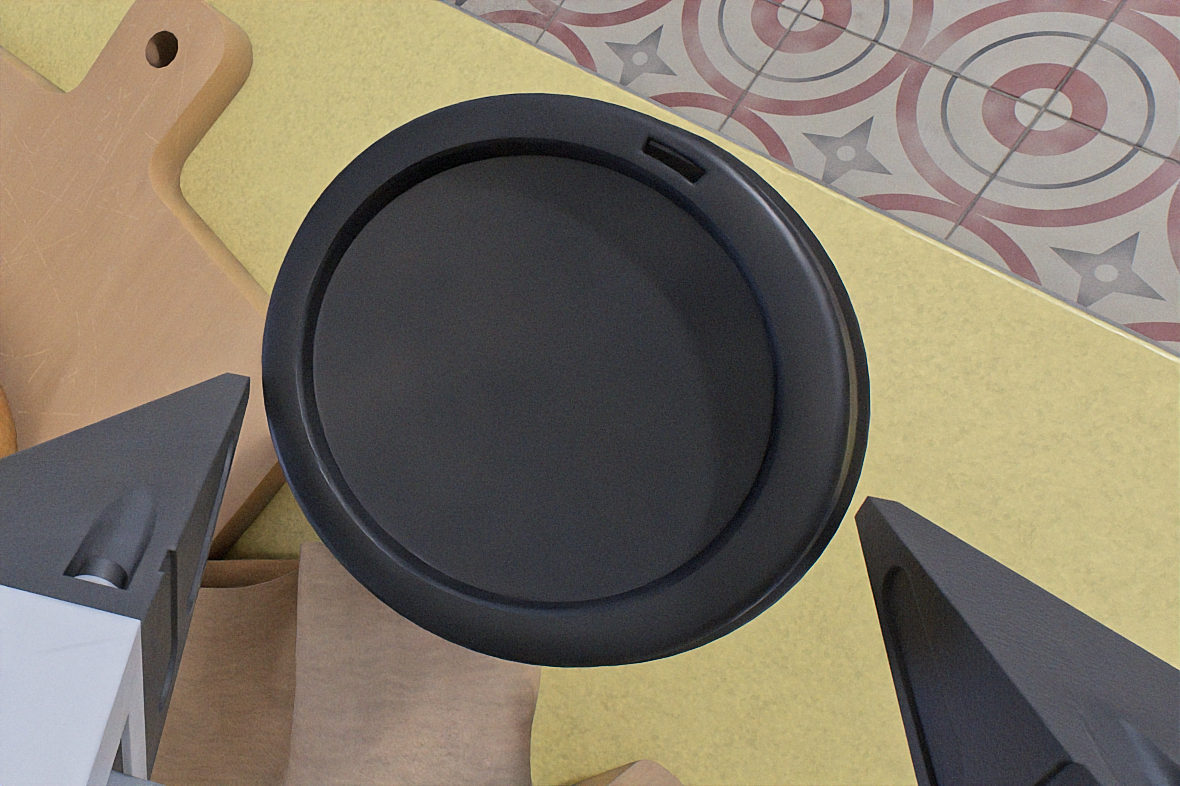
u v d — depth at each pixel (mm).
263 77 351
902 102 884
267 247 339
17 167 374
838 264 254
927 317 243
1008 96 847
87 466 135
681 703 257
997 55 855
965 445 236
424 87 319
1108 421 223
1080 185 813
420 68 321
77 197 357
